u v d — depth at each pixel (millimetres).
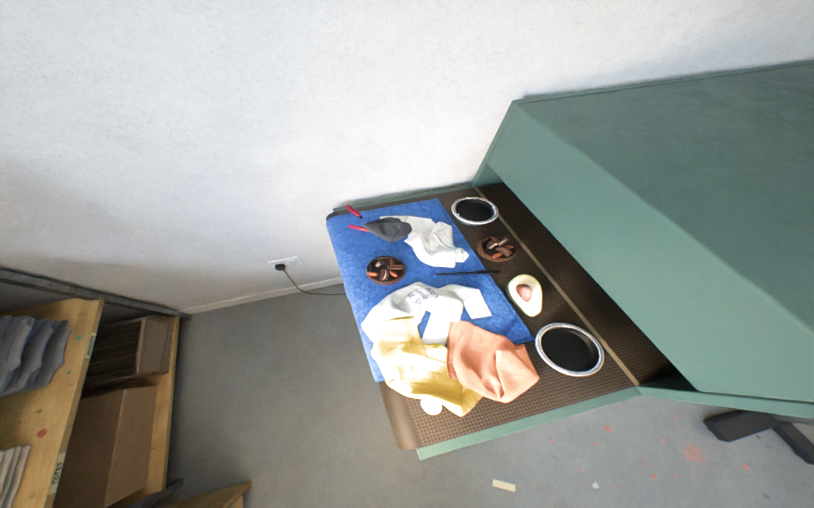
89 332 880
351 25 397
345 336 1345
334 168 667
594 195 453
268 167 616
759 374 327
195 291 1185
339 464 1056
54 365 809
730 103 538
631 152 450
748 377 338
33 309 929
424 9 399
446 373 509
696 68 631
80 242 709
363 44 424
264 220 805
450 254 645
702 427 1112
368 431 1117
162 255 856
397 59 457
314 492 1010
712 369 372
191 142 514
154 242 783
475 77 522
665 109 527
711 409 1148
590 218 474
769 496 989
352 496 1002
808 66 629
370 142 615
